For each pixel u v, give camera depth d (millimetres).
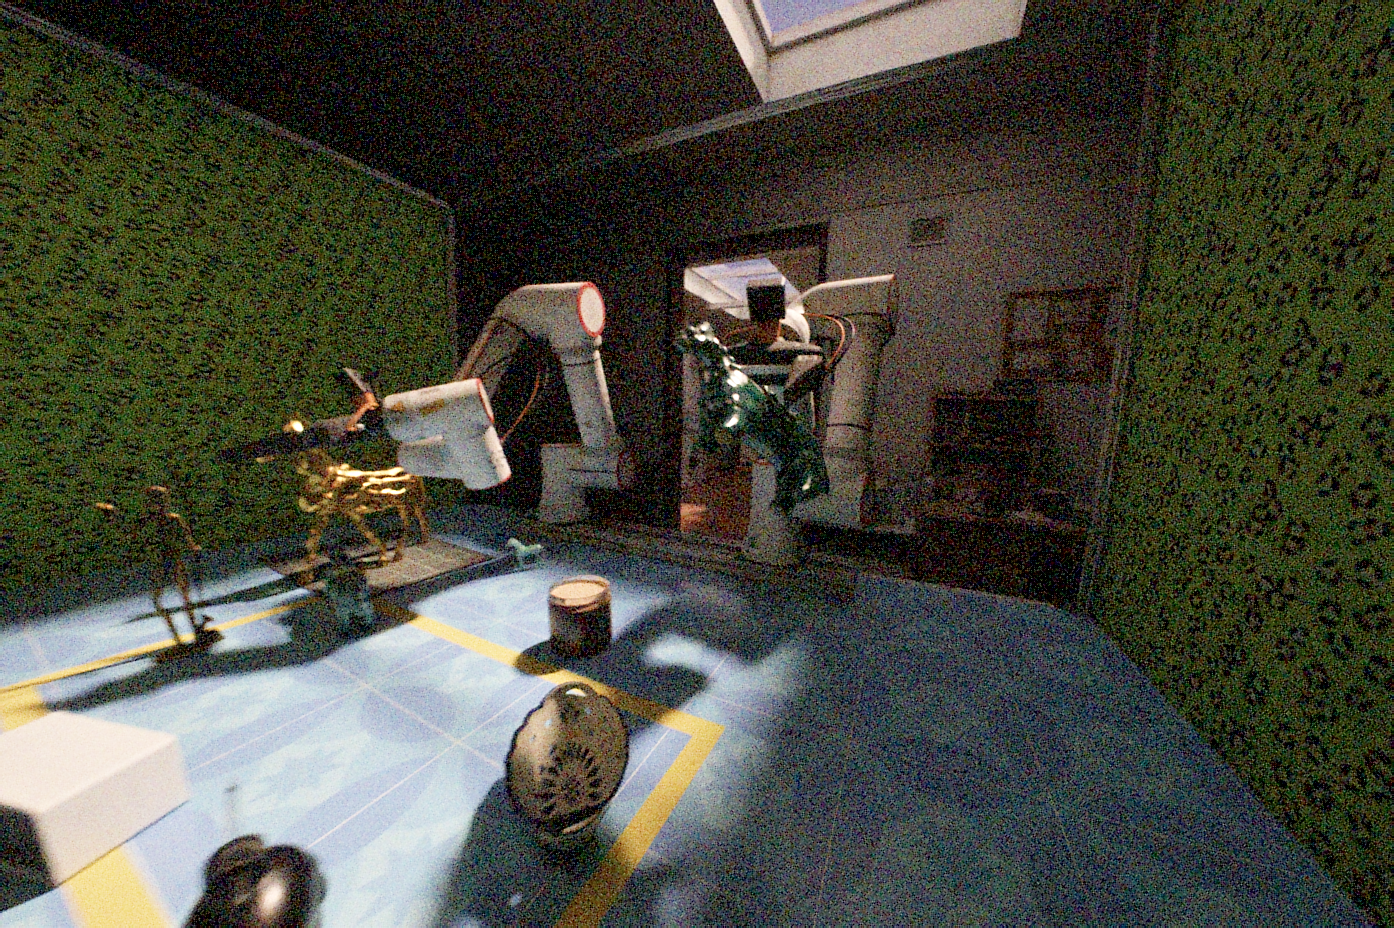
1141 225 634
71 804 259
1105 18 615
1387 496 281
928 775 388
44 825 247
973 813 348
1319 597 324
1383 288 293
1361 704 283
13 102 623
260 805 325
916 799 362
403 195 1195
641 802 353
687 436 6026
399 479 870
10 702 410
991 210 2028
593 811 282
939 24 1623
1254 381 410
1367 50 308
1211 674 431
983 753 415
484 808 339
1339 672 302
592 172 2575
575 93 1904
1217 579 438
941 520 1751
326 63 1703
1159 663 520
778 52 1915
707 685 520
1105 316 1877
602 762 375
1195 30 528
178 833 296
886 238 2257
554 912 267
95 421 736
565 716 407
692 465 6356
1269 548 376
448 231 1316
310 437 533
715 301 5764
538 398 772
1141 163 623
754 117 878
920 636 653
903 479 2342
